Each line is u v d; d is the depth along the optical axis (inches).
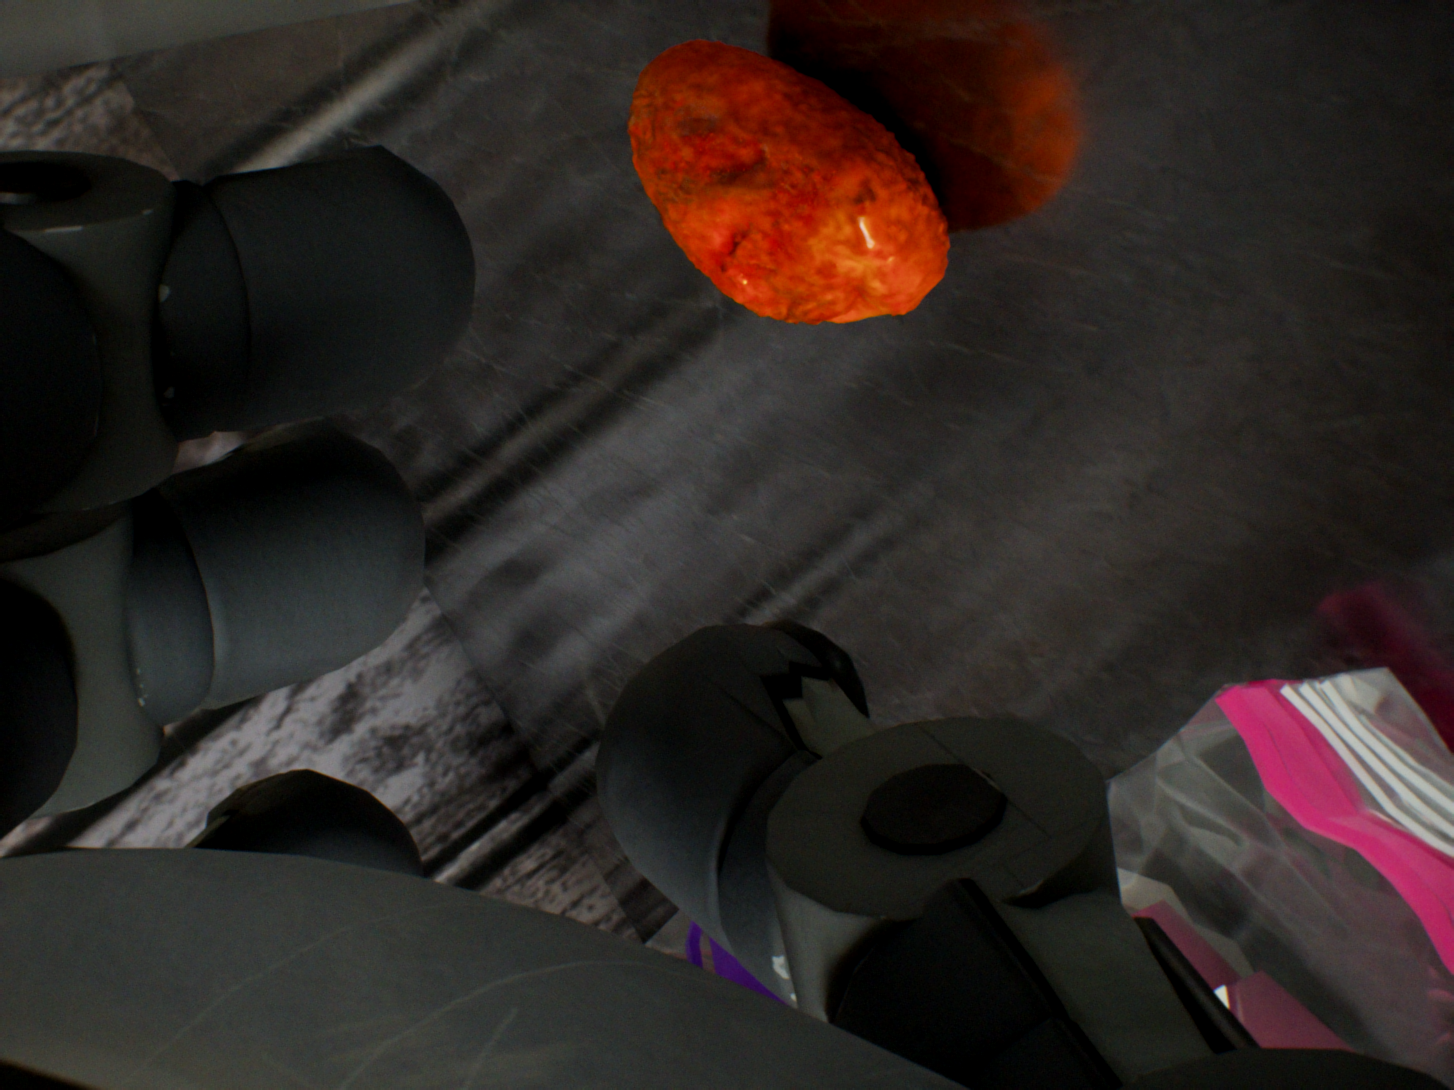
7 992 2.28
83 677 5.88
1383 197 7.69
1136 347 9.61
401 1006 2.19
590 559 18.11
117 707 5.97
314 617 6.19
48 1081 2.17
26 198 5.30
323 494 6.21
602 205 13.28
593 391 15.49
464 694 25.33
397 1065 2.12
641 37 11.47
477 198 14.88
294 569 6.13
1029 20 8.70
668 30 11.18
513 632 21.72
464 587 22.14
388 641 24.64
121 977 2.25
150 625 5.96
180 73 18.57
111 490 5.43
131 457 5.44
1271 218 8.28
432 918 2.32
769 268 9.96
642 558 17.01
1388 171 7.59
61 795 5.94
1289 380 8.85
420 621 24.75
